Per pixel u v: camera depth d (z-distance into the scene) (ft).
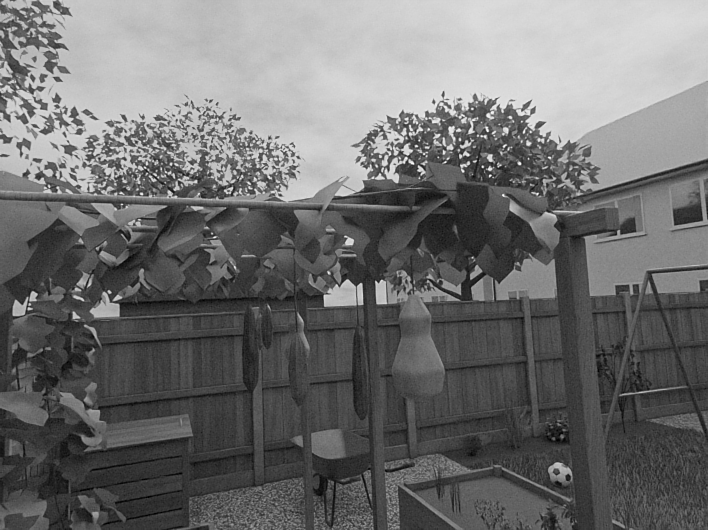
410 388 4.048
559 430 20.198
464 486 11.950
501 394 20.846
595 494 3.464
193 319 16.677
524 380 21.313
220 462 16.580
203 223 2.917
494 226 3.126
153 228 3.563
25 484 6.542
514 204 3.253
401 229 3.117
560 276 3.676
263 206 2.870
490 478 12.419
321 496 15.598
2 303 4.333
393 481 16.604
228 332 16.917
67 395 7.734
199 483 16.215
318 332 18.191
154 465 12.778
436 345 19.926
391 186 3.209
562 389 21.995
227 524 13.953
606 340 23.199
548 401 21.661
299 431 17.623
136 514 12.541
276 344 17.608
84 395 8.562
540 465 17.642
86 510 7.739
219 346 16.899
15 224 2.644
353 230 3.657
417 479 16.697
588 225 3.452
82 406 7.825
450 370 20.051
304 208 2.965
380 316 19.172
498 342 21.037
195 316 16.708
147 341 16.094
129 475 12.559
